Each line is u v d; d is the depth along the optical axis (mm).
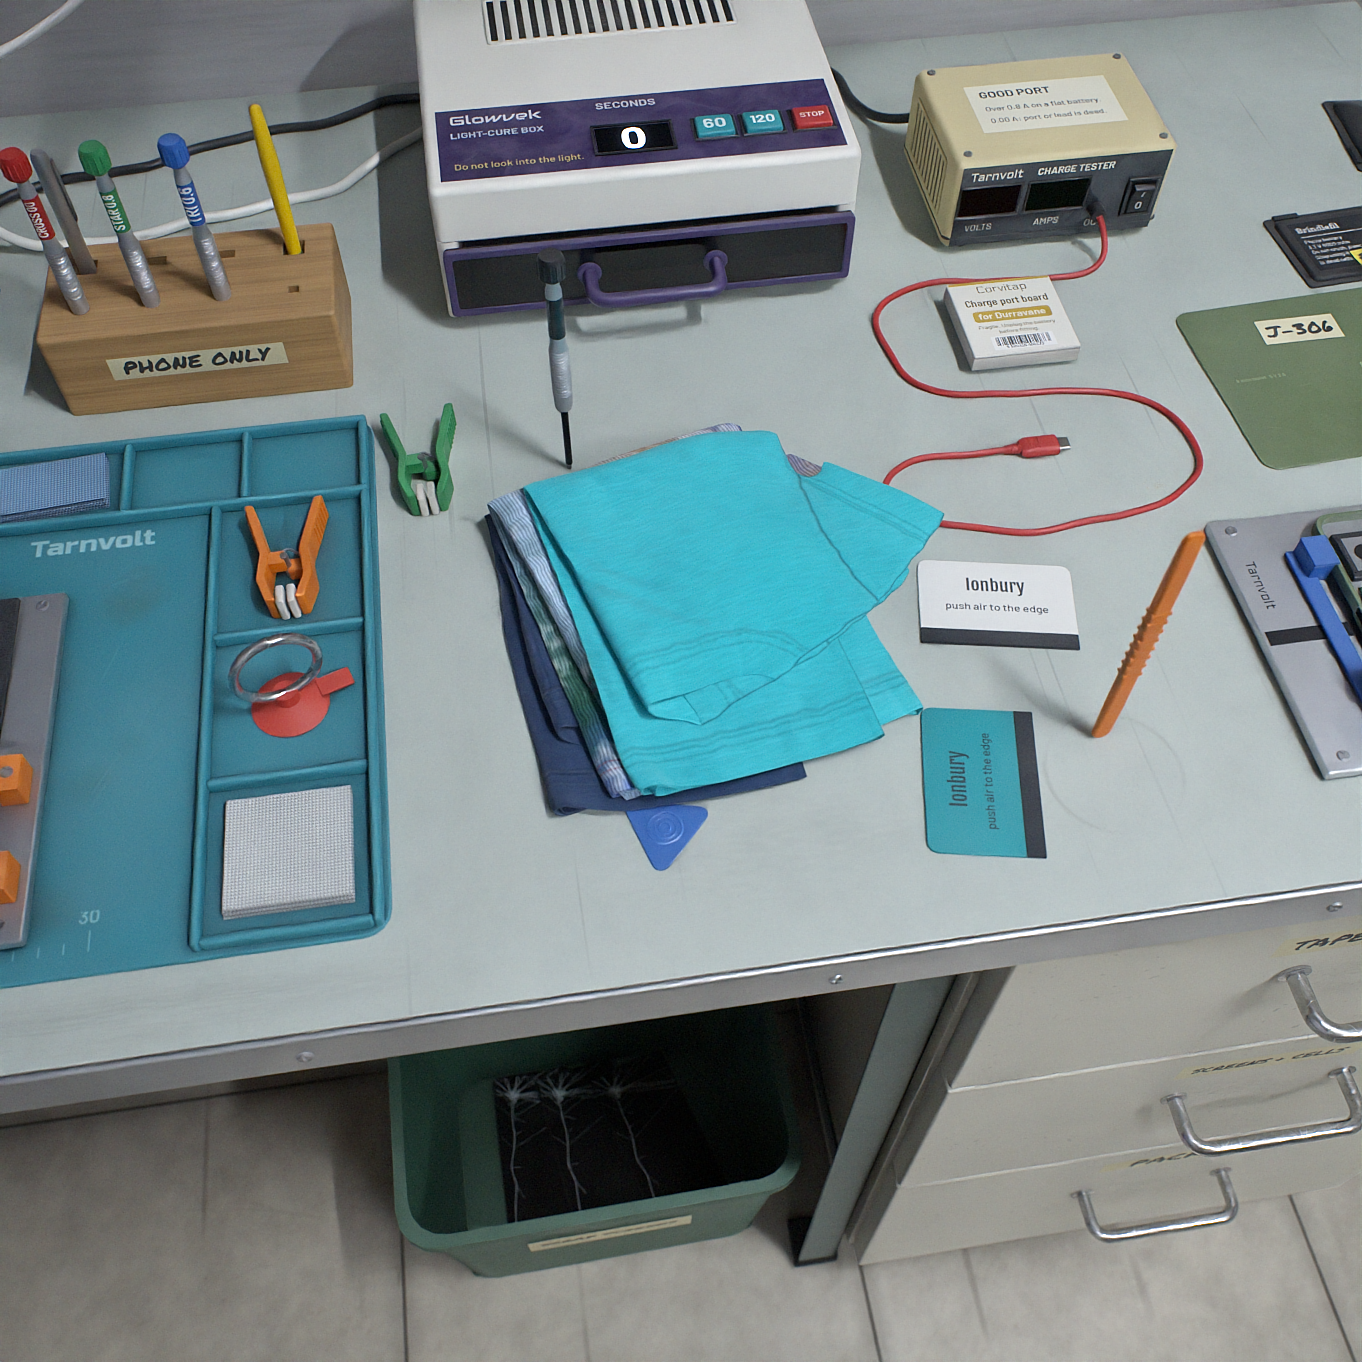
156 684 631
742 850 586
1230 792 603
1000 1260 1209
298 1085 1296
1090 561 677
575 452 718
